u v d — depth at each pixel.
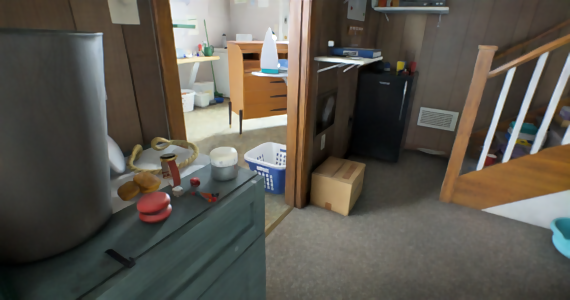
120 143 0.719
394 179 2.423
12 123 0.308
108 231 0.448
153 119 0.790
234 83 3.160
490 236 1.764
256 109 3.113
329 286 1.377
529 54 1.602
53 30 0.447
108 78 0.659
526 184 1.828
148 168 0.651
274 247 1.614
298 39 1.546
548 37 2.219
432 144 2.927
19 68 0.299
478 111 2.623
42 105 0.327
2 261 0.372
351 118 2.588
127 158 0.696
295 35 1.559
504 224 1.884
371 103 2.576
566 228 1.740
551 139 2.049
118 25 0.653
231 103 3.377
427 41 2.641
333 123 2.207
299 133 1.763
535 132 2.176
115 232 0.446
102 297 0.346
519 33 2.297
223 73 4.803
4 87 0.293
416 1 2.252
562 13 2.135
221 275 0.575
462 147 1.924
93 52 0.386
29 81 0.310
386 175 2.487
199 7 4.397
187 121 3.714
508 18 2.300
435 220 1.901
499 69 1.692
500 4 2.295
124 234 0.443
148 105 0.767
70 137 0.366
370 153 2.744
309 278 1.418
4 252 0.362
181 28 3.890
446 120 2.766
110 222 0.468
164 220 0.479
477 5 2.370
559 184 1.741
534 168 1.778
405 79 2.363
